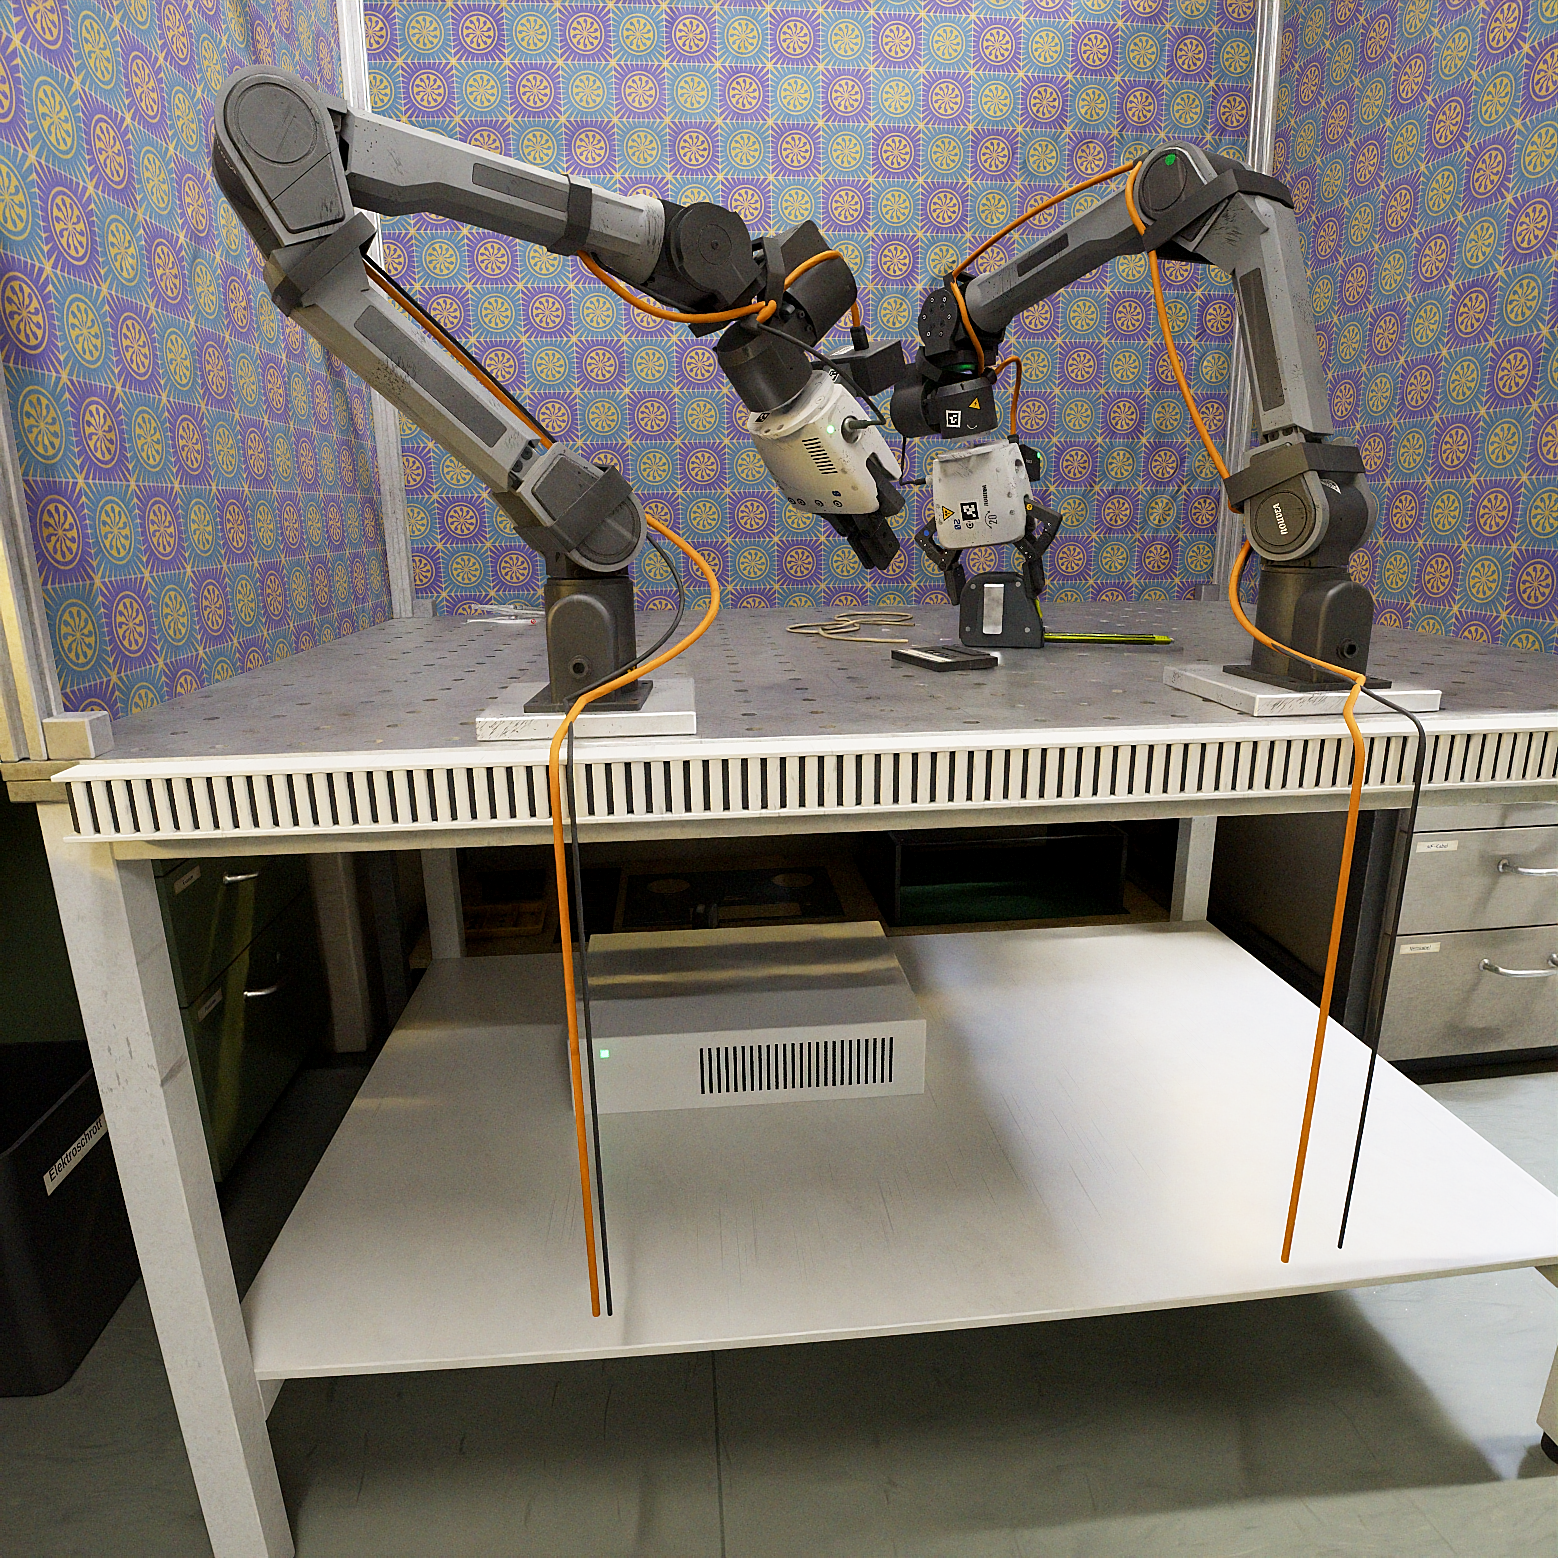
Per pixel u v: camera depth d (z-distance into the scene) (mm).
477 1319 888
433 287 1429
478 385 637
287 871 1583
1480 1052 1614
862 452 777
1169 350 773
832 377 803
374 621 1423
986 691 831
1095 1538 915
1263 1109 1186
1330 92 1320
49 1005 1223
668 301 686
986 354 1011
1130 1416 1044
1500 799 749
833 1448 1015
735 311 699
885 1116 1189
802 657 1040
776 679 905
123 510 783
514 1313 895
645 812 649
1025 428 1557
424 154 586
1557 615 1009
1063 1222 1004
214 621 935
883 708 765
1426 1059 1677
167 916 1212
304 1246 979
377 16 1334
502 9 1346
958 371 1054
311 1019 1656
